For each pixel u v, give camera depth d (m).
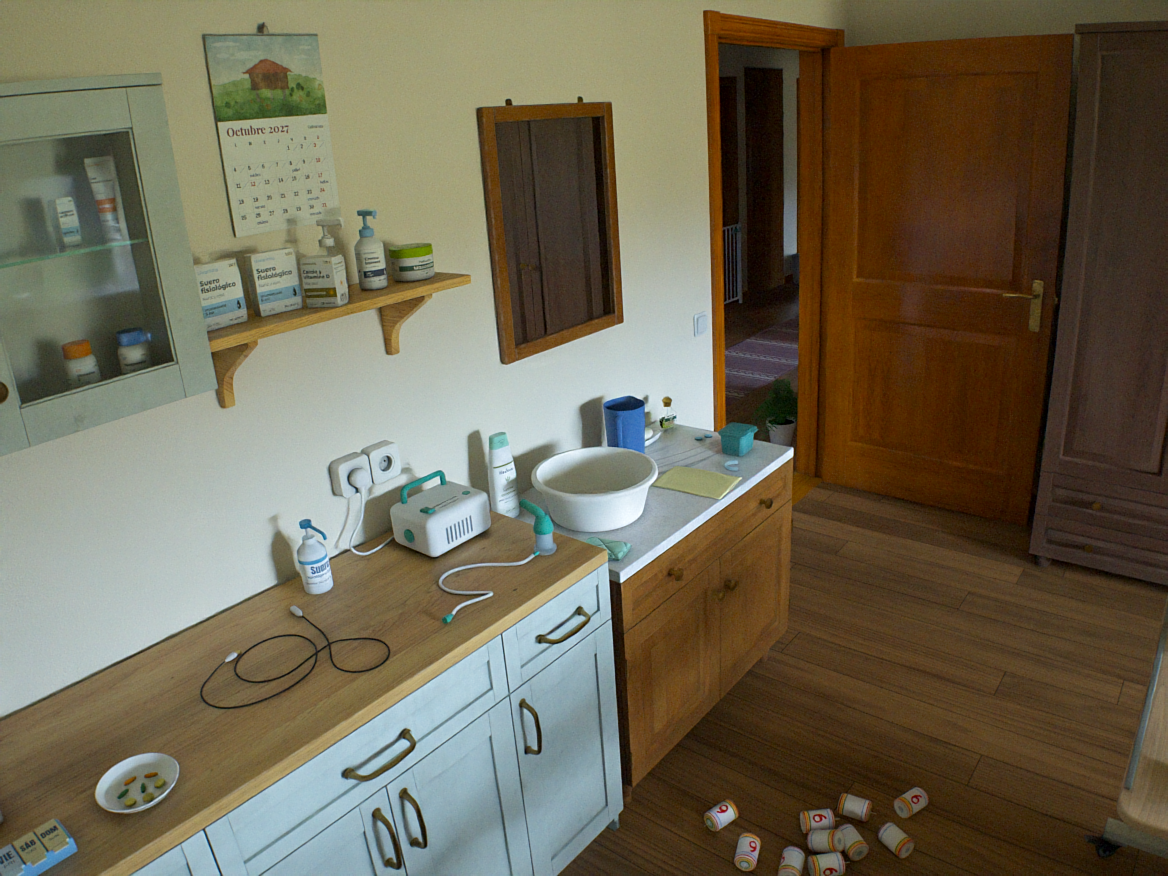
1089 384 2.843
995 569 3.204
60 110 1.109
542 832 1.833
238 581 1.710
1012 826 2.012
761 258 8.341
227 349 1.526
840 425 3.931
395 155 1.845
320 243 1.622
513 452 2.316
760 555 2.477
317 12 1.628
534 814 1.797
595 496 2.016
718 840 2.076
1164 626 1.512
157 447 1.529
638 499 2.099
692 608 2.207
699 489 2.281
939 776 2.211
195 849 1.145
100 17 1.309
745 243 8.030
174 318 1.302
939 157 3.276
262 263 1.517
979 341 3.397
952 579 3.165
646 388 2.771
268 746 1.283
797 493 3.997
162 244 1.266
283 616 1.652
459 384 2.117
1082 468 2.940
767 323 7.210
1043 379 3.266
